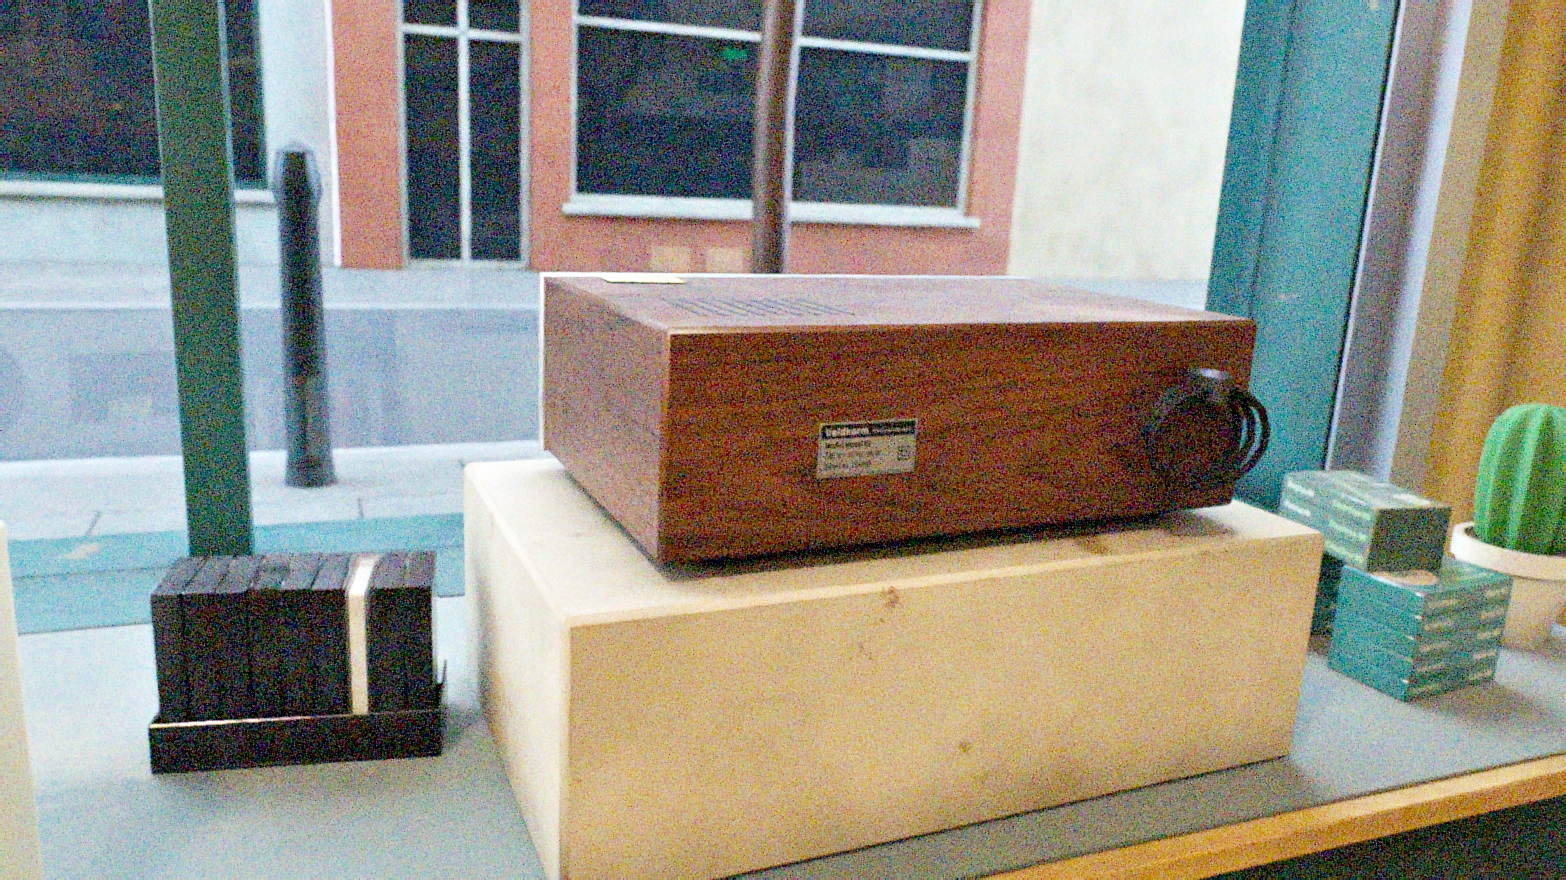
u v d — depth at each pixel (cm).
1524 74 132.3
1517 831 80.4
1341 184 128.6
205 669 68.5
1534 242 139.1
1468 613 88.7
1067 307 73.8
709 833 60.2
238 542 101.2
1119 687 69.9
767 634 58.9
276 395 429.9
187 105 92.2
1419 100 124.7
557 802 57.0
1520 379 141.4
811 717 61.2
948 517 65.5
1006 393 65.2
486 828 65.2
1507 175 135.0
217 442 98.7
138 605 93.6
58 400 404.1
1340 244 129.1
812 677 60.6
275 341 545.5
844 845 64.1
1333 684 90.2
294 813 65.7
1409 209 126.9
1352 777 75.9
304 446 314.4
